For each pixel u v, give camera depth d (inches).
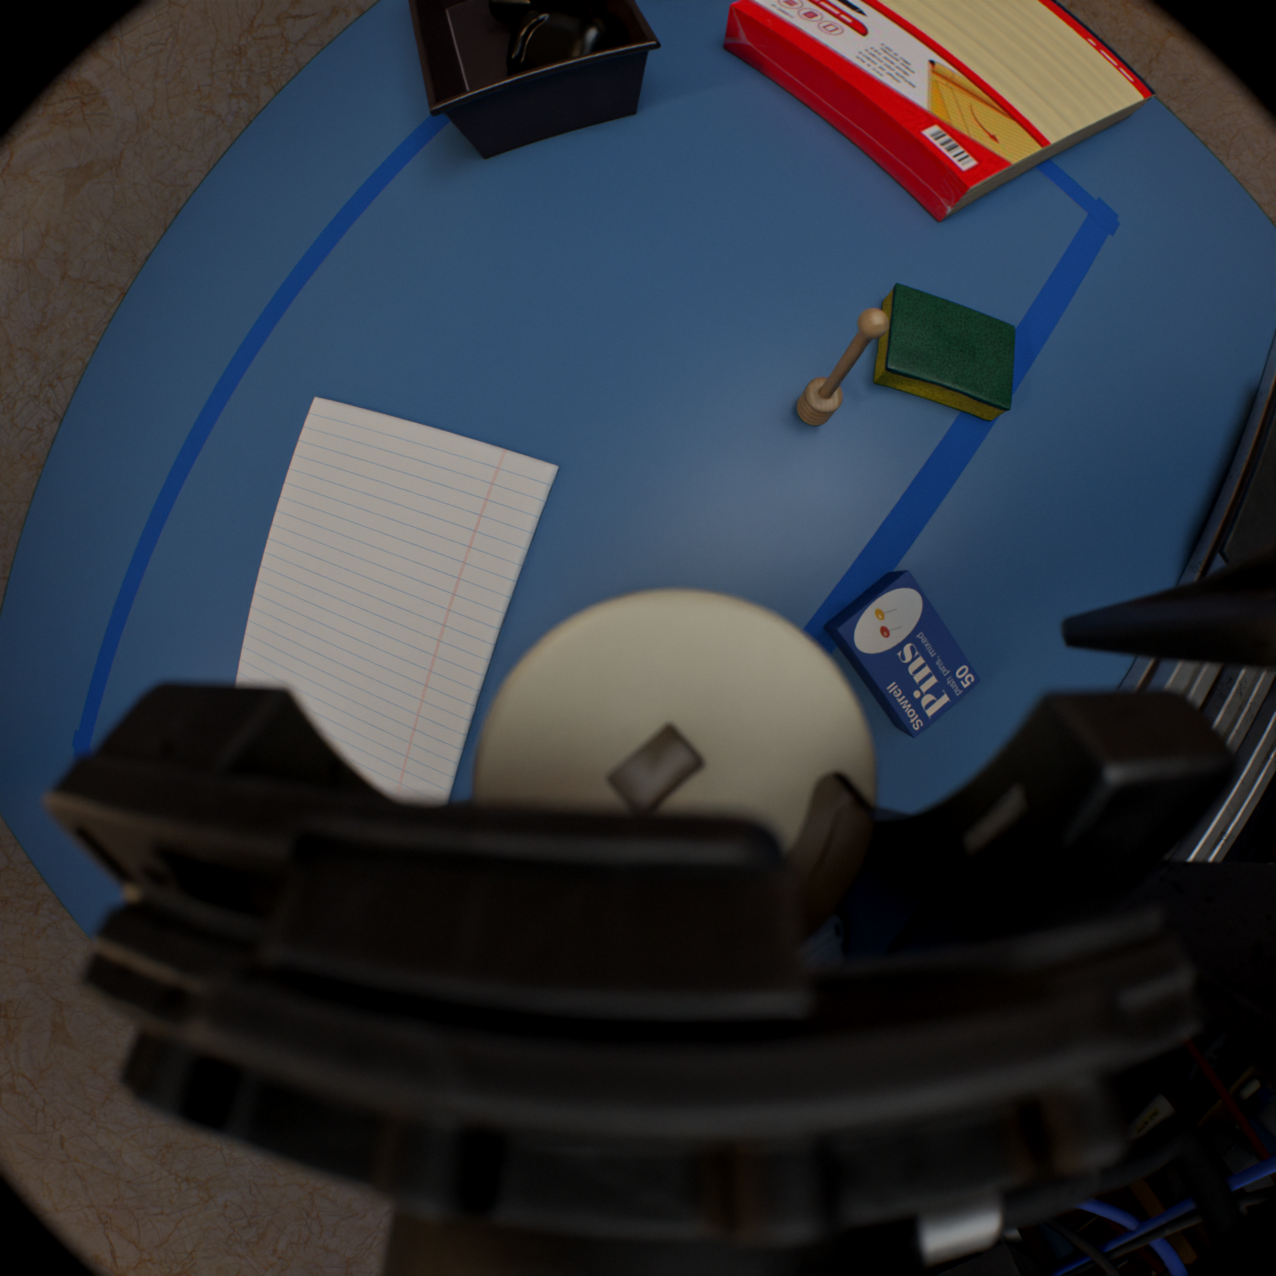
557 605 11.96
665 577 11.76
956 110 8.31
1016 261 10.27
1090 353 10.42
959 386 9.99
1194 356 10.05
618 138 10.51
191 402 11.89
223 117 9.73
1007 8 7.43
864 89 8.43
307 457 11.66
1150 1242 3.98
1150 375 10.31
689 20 9.78
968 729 11.73
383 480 11.62
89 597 12.80
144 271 11.46
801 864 2.79
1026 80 7.90
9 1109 7.09
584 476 11.61
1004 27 7.61
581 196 10.79
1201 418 10.28
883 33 8.07
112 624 12.82
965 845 1.99
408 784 12.40
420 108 10.55
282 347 11.59
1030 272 10.28
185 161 9.92
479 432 11.62
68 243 8.45
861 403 11.06
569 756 2.81
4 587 13.04
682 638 2.88
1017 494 11.04
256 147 10.81
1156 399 10.38
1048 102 7.96
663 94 10.25
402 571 11.83
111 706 13.16
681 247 10.85
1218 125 7.55
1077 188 9.70
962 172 8.59
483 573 11.73
